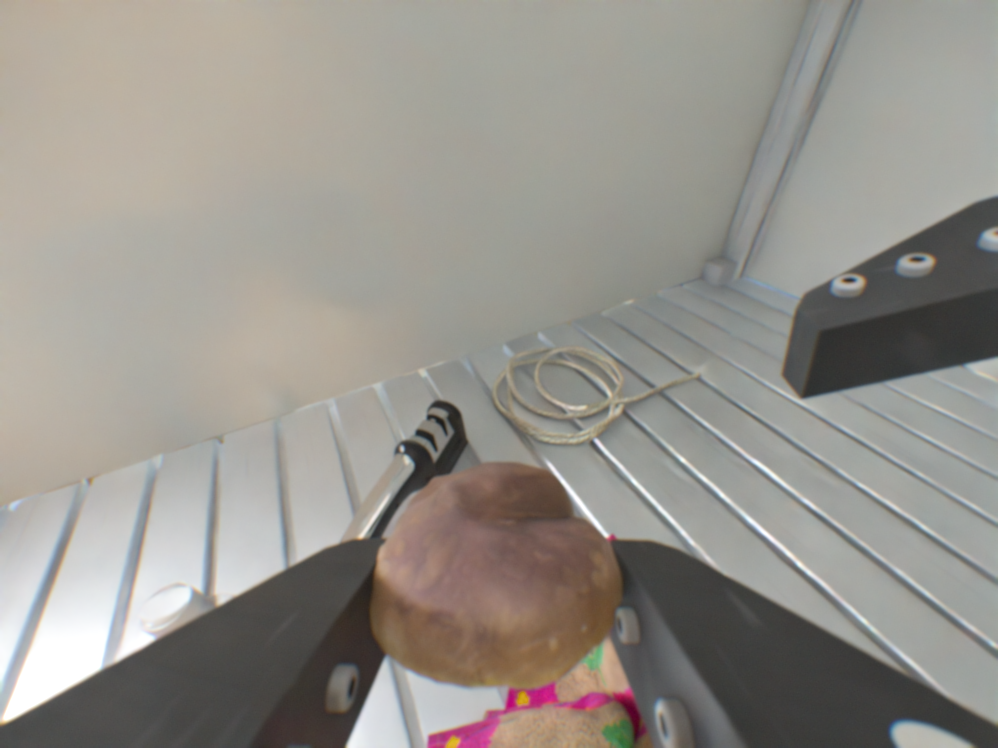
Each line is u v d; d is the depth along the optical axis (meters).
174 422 0.405
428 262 0.435
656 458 0.391
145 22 0.250
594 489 0.365
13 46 0.232
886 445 0.393
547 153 0.427
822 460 0.383
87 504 0.372
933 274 0.091
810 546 0.317
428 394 0.478
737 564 0.308
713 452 0.394
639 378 0.499
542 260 0.508
